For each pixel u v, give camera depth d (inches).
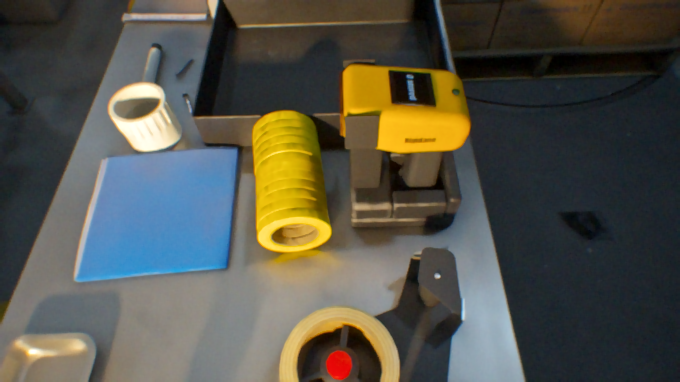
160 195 20.80
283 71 25.76
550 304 52.42
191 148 22.92
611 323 51.15
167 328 17.78
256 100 24.53
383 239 19.67
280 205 17.25
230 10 27.12
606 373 48.61
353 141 15.21
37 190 65.04
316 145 19.91
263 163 18.87
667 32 64.14
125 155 22.17
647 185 59.82
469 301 17.99
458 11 60.64
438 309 17.77
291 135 19.17
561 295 52.90
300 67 25.91
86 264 19.02
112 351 17.36
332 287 18.51
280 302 18.22
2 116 73.55
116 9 89.06
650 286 53.13
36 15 85.63
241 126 21.43
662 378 48.20
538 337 50.64
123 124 20.76
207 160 21.66
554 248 55.82
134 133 21.30
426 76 15.36
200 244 19.41
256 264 19.19
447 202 18.33
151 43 27.71
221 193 20.74
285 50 26.78
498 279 18.47
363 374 16.41
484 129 65.23
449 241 19.51
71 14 88.54
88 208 21.08
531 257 55.33
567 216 57.88
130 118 22.91
